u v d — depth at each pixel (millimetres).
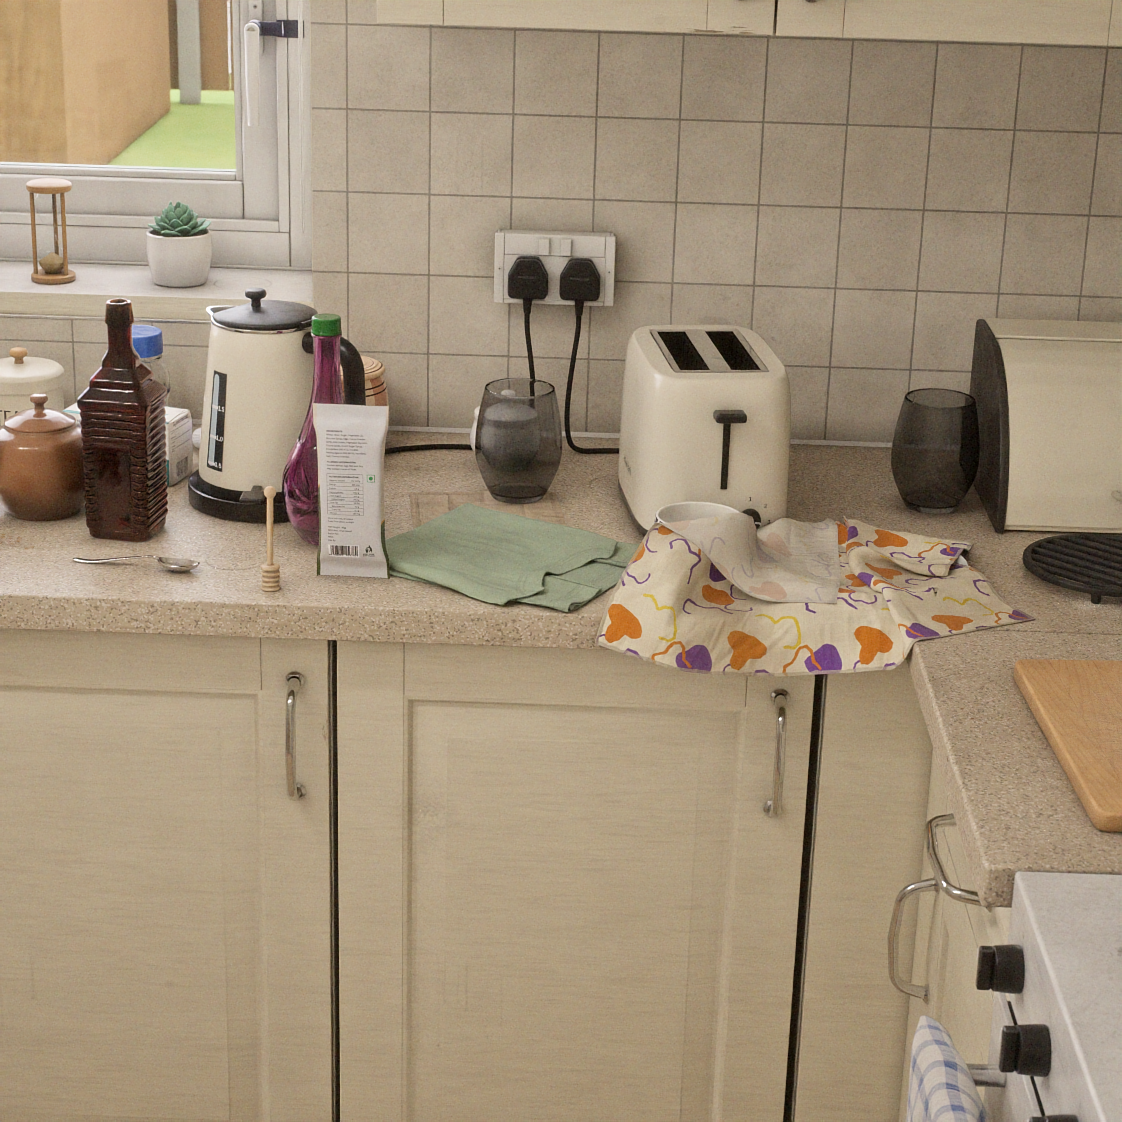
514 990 2489
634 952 2468
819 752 2401
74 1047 2529
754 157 2737
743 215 2762
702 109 2719
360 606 2295
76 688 2383
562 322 2814
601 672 2355
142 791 2417
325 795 2412
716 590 2339
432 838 2431
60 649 2362
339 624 2301
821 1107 2528
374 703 2374
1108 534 2564
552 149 2741
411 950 2482
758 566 2369
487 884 2445
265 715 2382
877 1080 2514
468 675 2360
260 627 2304
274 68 2902
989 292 2786
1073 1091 1556
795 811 2403
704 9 2374
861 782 2390
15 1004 2512
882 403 2839
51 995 2507
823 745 2376
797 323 2806
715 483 2448
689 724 2379
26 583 2330
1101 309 2790
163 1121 2561
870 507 2631
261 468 2514
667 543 2313
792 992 2480
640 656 2292
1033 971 1707
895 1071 2510
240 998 2506
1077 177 2735
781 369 2469
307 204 2950
